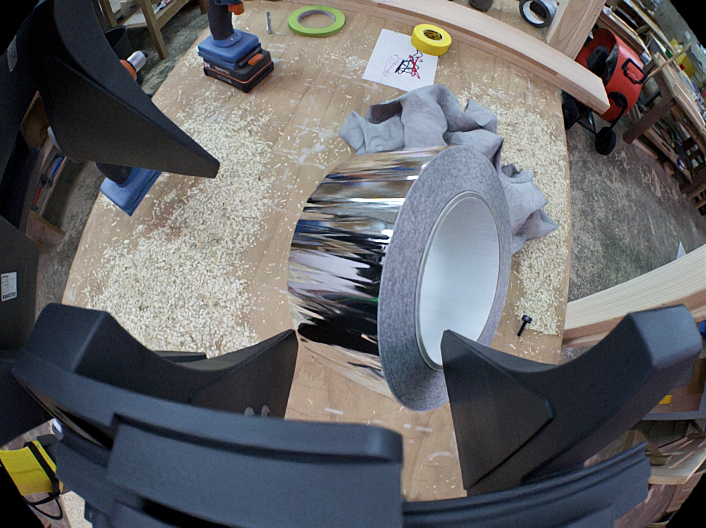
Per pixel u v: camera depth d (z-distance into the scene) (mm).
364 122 500
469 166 139
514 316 471
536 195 452
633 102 1252
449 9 588
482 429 89
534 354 460
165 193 459
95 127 84
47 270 1184
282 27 571
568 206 535
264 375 104
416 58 578
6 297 58
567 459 51
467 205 162
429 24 593
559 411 51
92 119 79
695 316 216
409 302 119
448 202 129
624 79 1183
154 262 431
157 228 444
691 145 1650
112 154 104
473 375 101
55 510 732
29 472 127
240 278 442
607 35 1291
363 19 599
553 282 492
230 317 427
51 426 330
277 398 118
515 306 475
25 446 170
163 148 105
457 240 190
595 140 1745
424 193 117
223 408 73
